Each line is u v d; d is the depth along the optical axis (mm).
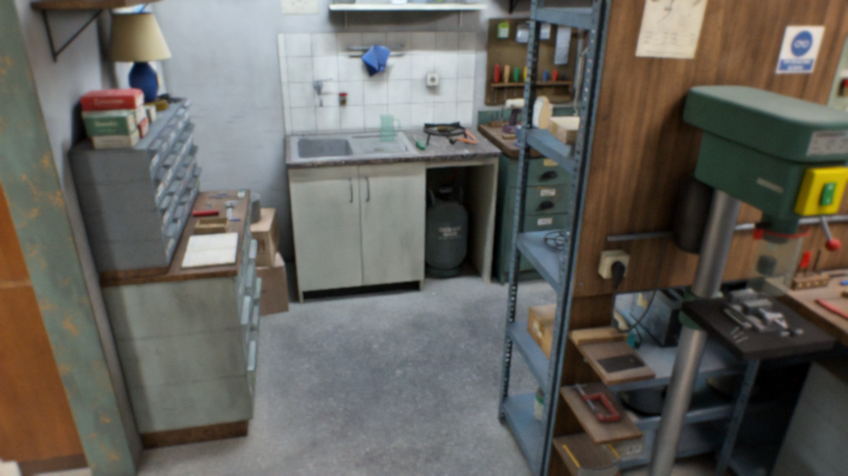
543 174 3358
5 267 1875
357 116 3605
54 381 2078
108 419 2100
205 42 3259
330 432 2461
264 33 3305
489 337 3121
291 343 3055
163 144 2000
